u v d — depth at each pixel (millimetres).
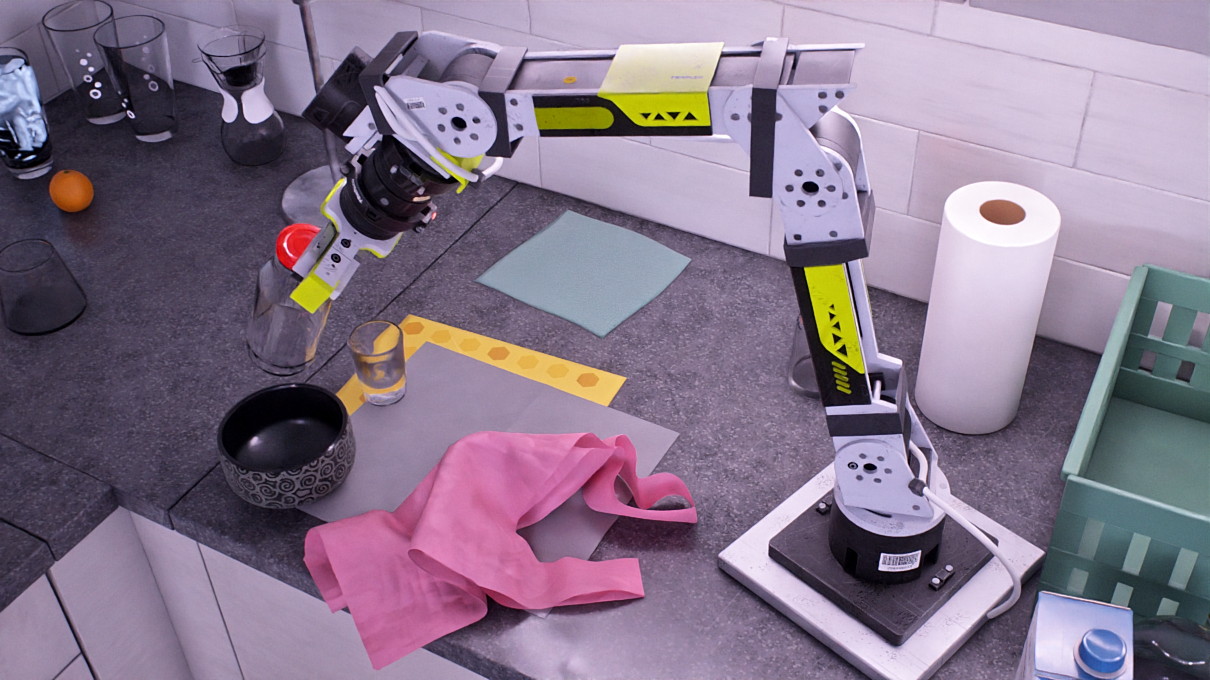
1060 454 1270
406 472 1274
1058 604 898
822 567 1133
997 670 1087
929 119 1314
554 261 1523
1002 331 1209
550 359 1395
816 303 963
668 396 1347
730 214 1510
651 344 1409
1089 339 1370
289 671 1370
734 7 1349
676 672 1095
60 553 1241
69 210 1610
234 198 1640
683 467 1271
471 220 1590
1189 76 1163
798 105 869
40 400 1369
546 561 1187
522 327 1436
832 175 892
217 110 1802
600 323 1435
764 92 862
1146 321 1245
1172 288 1212
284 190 1650
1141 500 996
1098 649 854
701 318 1439
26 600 1254
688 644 1115
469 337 1425
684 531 1210
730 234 1527
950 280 1202
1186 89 1171
